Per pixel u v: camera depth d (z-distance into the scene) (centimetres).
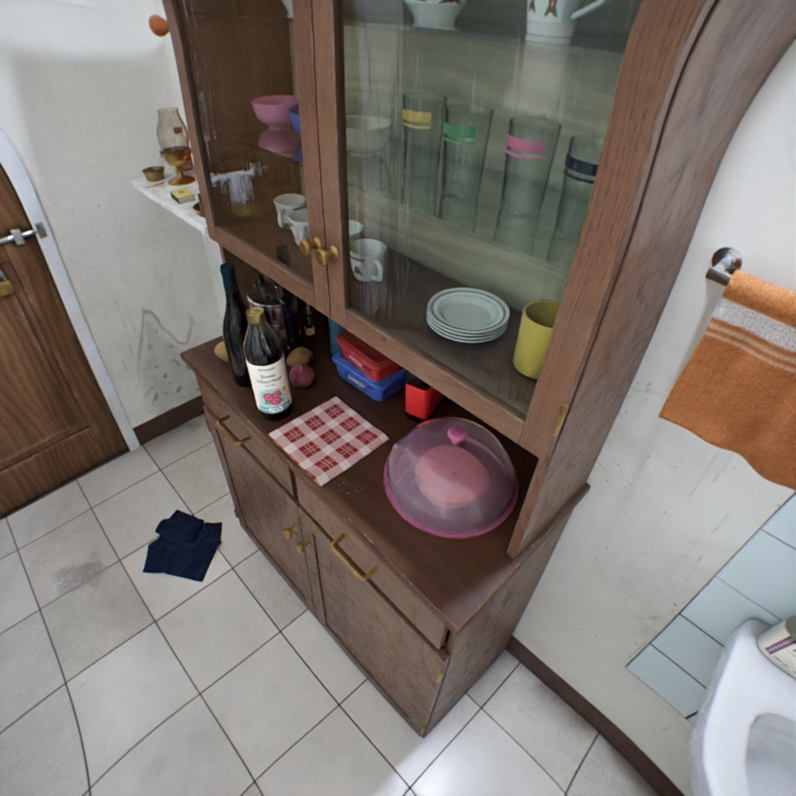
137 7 134.4
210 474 202.1
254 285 121.0
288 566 148.3
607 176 41.5
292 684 142.7
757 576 74.4
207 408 134.7
